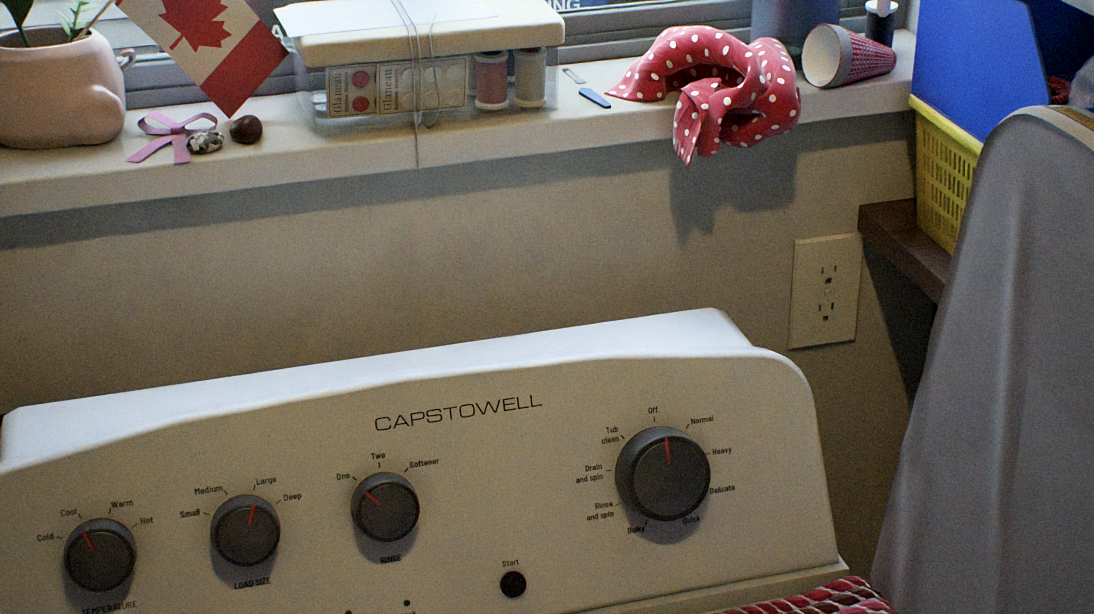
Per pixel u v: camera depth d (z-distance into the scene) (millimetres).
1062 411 974
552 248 1391
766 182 1420
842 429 1572
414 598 1196
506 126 1294
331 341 1373
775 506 1261
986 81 1247
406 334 1390
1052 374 977
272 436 1154
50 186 1213
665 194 1397
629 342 1271
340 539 1176
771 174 1417
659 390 1225
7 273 1266
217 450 1146
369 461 1175
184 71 1279
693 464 1210
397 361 1248
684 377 1229
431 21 1271
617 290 1428
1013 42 1202
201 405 1193
